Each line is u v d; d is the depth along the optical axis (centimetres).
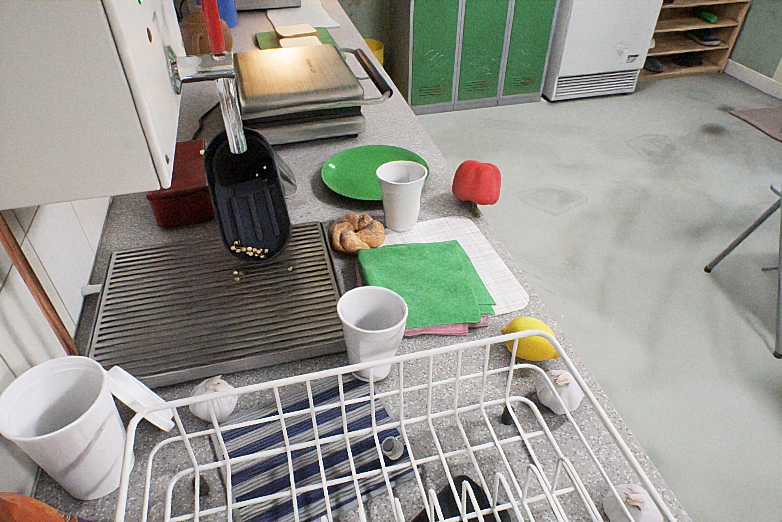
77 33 35.4
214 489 53.8
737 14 363.2
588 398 47.3
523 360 66.4
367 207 92.6
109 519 51.5
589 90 343.9
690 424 163.1
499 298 74.7
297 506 52.0
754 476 150.2
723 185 268.5
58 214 70.6
